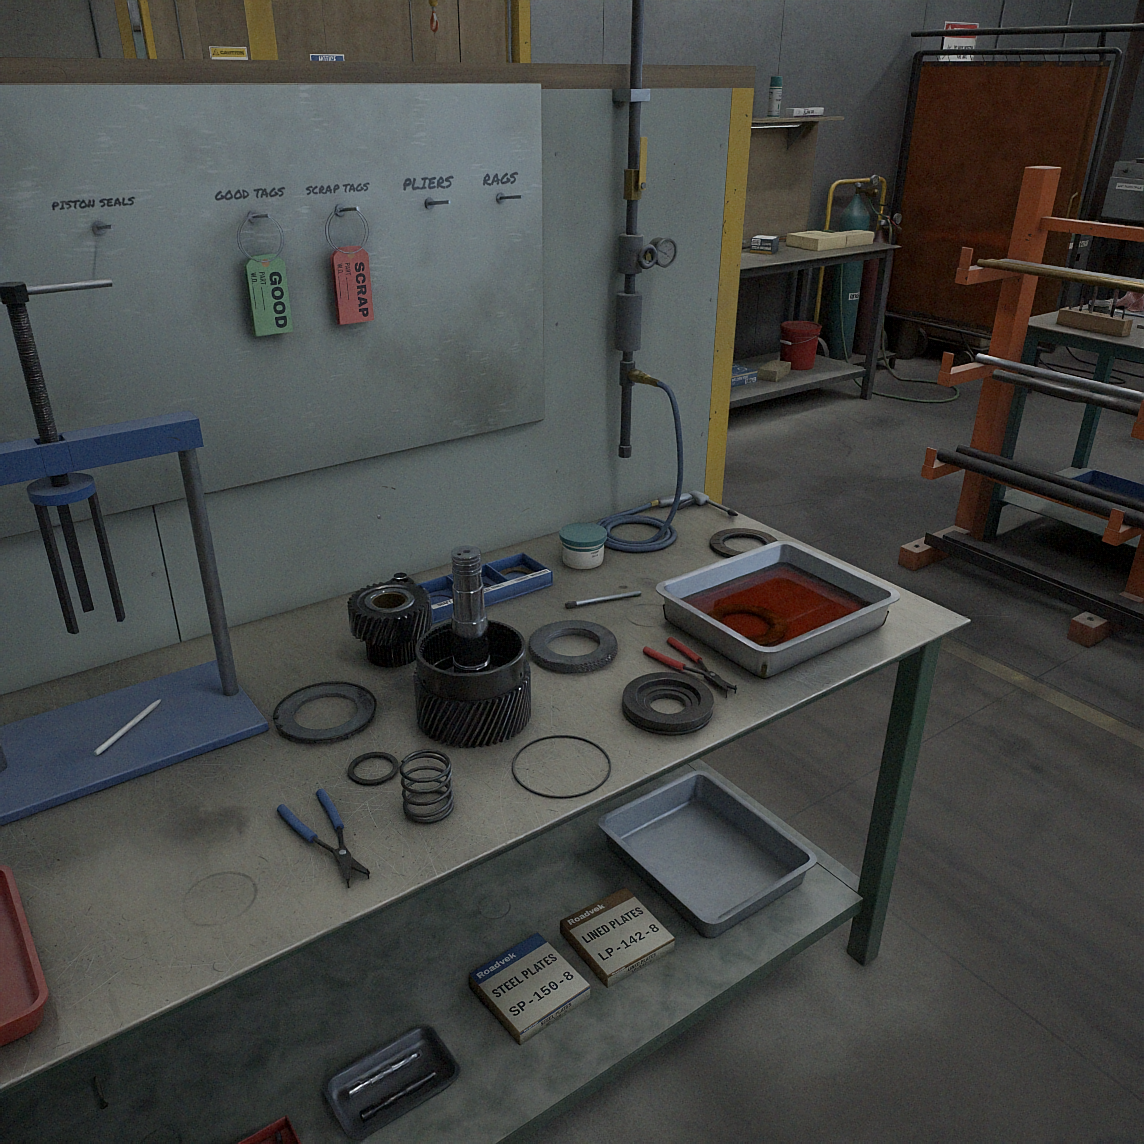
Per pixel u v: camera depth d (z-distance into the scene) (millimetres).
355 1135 1585
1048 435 5321
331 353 1643
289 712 1497
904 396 5948
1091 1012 2048
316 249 1564
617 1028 1800
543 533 2093
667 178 1940
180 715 1473
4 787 1323
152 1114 1646
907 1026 2016
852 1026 2015
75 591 1559
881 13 5724
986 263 3396
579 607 1810
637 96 1767
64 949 1101
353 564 1843
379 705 1527
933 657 1810
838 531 4190
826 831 2532
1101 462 4955
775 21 5296
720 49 5154
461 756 1415
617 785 1359
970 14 6166
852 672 1619
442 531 1936
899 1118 1838
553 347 1929
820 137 5803
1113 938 2224
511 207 1740
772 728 2929
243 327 1542
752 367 5838
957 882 2375
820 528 4217
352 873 1207
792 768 2761
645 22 4833
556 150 1772
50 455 1230
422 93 1571
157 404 1508
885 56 5870
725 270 2121
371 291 1616
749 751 2829
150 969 1077
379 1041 1773
